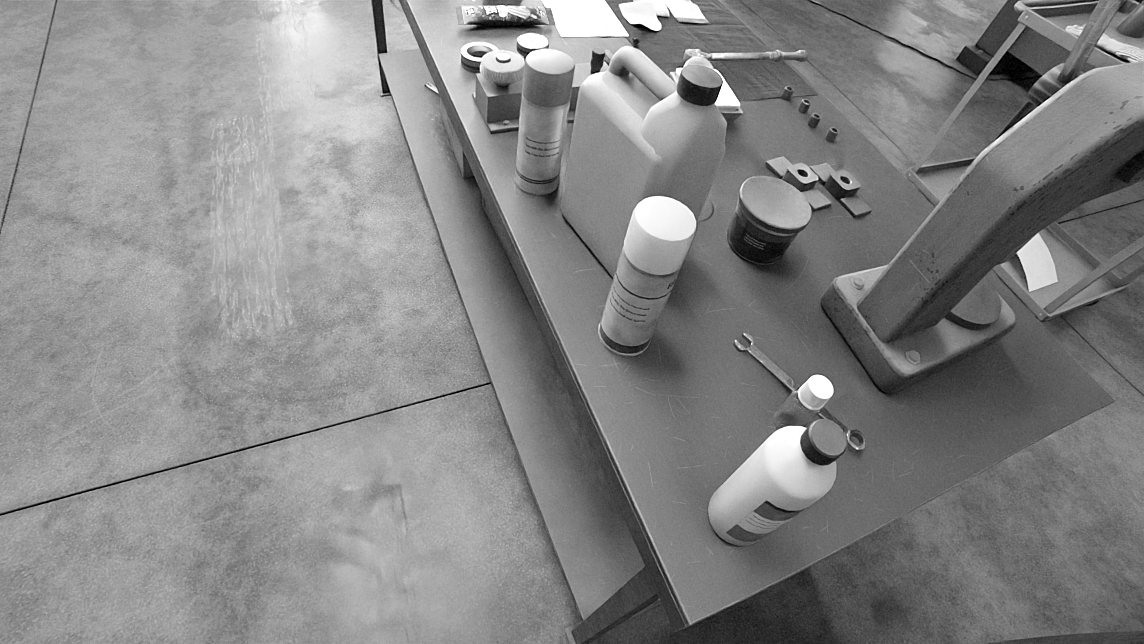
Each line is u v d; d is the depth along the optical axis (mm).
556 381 1471
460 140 947
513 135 903
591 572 1212
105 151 2021
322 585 1298
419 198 2061
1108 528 1640
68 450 1382
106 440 1412
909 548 1528
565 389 1461
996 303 743
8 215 1791
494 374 1460
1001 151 504
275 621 1236
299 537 1353
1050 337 811
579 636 1231
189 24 2583
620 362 684
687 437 639
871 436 669
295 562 1318
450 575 1356
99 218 1833
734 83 1089
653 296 598
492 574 1370
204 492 1377
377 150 2186
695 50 1093
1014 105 3224
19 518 1277
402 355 1686
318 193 2019
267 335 1662
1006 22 3213
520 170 806
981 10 4097
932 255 594
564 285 740
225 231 1868
